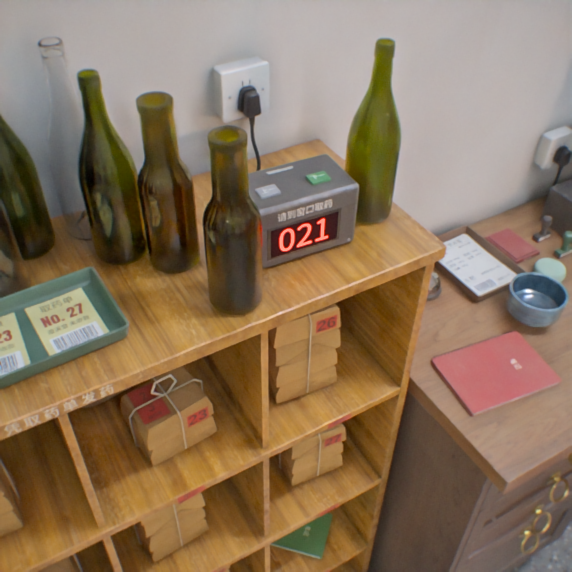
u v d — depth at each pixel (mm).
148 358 865
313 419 1220
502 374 1340
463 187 1605
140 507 1090
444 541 1466
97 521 1047
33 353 864
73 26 919
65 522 1070
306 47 1134
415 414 1382
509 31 1360
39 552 1033
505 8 1315
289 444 1189
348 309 1352
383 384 1281
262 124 1185
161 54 1009
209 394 1258
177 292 956
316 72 1176
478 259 1604
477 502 1290
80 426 1203
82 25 924
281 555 1697
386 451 1427
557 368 1368
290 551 1705
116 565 1158
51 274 980
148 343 884
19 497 1086
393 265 1004
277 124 1202
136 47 982
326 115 1248
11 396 818
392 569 1784
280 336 1119
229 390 1232
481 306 1497
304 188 955
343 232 1013
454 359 1367
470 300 1510
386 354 1278
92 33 938
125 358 865
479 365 1356
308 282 975
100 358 864
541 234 1659
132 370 851
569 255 1629
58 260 1003
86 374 845
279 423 1213
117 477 1129
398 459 1523
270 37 1087
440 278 1563
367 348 1339
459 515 1367
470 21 1289
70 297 937
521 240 1647
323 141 1284
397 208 1108
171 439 1132
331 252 1024
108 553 1121
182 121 1098
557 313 1393
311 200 942
